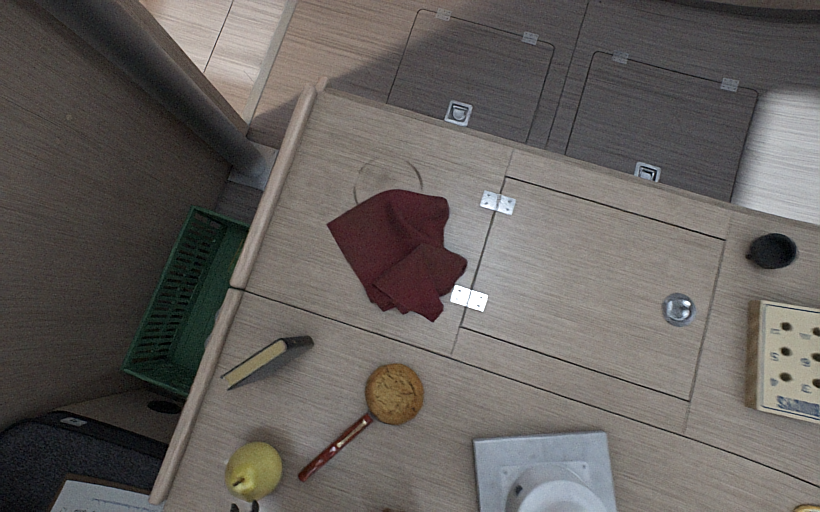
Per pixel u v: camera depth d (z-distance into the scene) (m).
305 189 0.739
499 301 0.703
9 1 0.763
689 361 0.682
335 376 0.692
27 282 0.902
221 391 0.693
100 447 0.952
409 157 0.743
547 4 1.569
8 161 0.805
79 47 0.862
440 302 0.689
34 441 0.950
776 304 0.669
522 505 0.573
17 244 0.860
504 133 1.502
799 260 0.701
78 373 1.106
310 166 0.745
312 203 0.735
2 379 0.934
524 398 0.680
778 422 0.667
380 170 0.741
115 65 0.870
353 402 0.685
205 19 1.594
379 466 0.671
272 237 0.728
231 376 0.561
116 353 1.217
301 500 0.667
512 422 0.675
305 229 0.728
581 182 0.729
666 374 0.680
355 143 0.749
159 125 1.114
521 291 0.704
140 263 1.201
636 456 0.664
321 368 0.694
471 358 0.691
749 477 0.657
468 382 0.685
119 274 1.135
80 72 0.875
